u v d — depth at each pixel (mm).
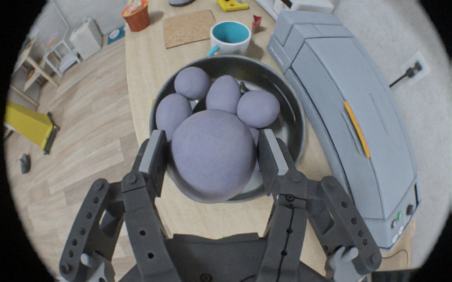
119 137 1215
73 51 1264
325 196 73
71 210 965
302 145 278
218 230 309
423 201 293
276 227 55
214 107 276
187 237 56
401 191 211
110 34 1456
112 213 69
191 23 437
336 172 337
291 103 322
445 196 185
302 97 372
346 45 289
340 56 273
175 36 417
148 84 378
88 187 1065
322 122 348
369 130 235
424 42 180
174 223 305
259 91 264
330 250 63
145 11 370
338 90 260
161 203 313
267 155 99
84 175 1086
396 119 254
